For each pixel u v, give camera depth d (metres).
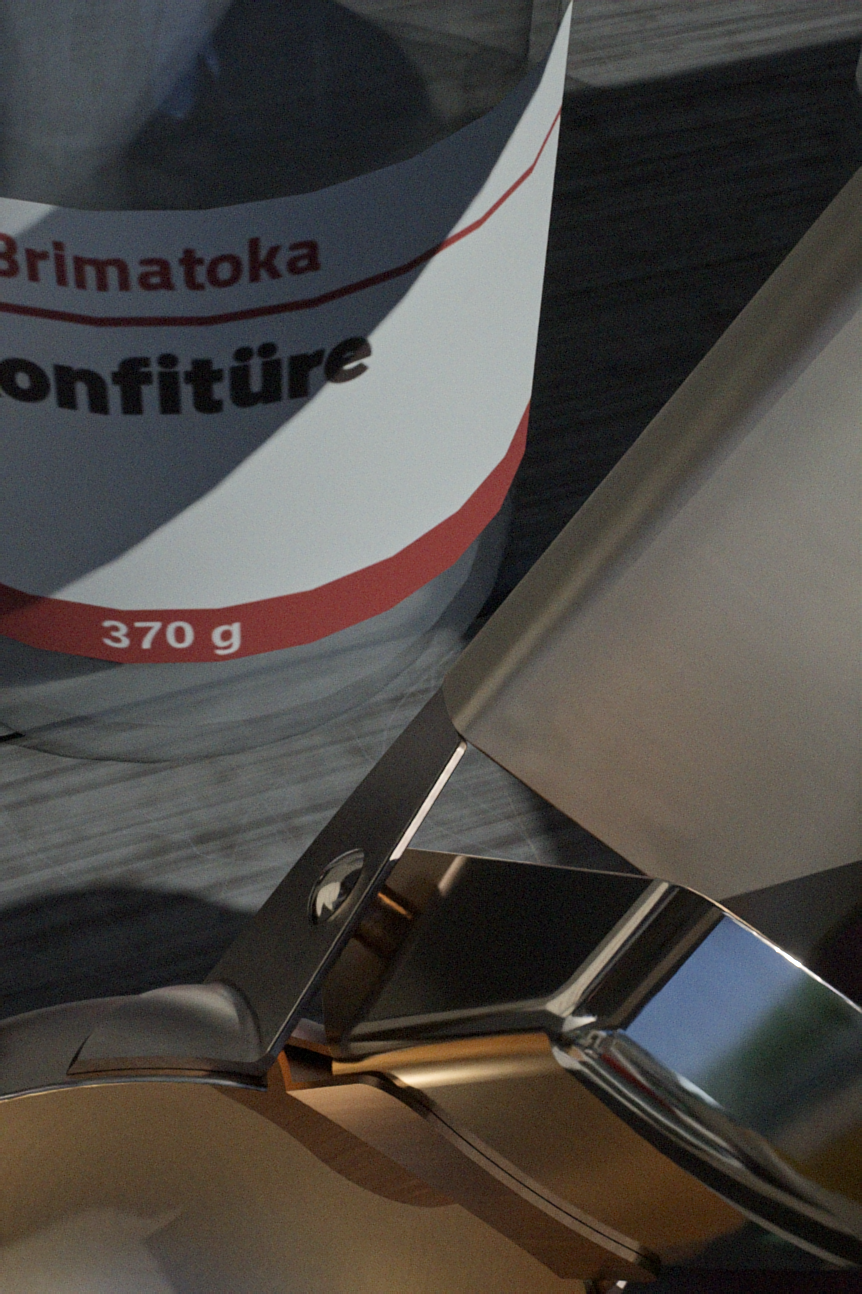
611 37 0.326
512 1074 0.108
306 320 0.196
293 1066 0.128
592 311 0.290
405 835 0.127
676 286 0.294
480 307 0.211
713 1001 0.102
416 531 0.226
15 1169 0.155
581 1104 0.106
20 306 0.193
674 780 0.130
